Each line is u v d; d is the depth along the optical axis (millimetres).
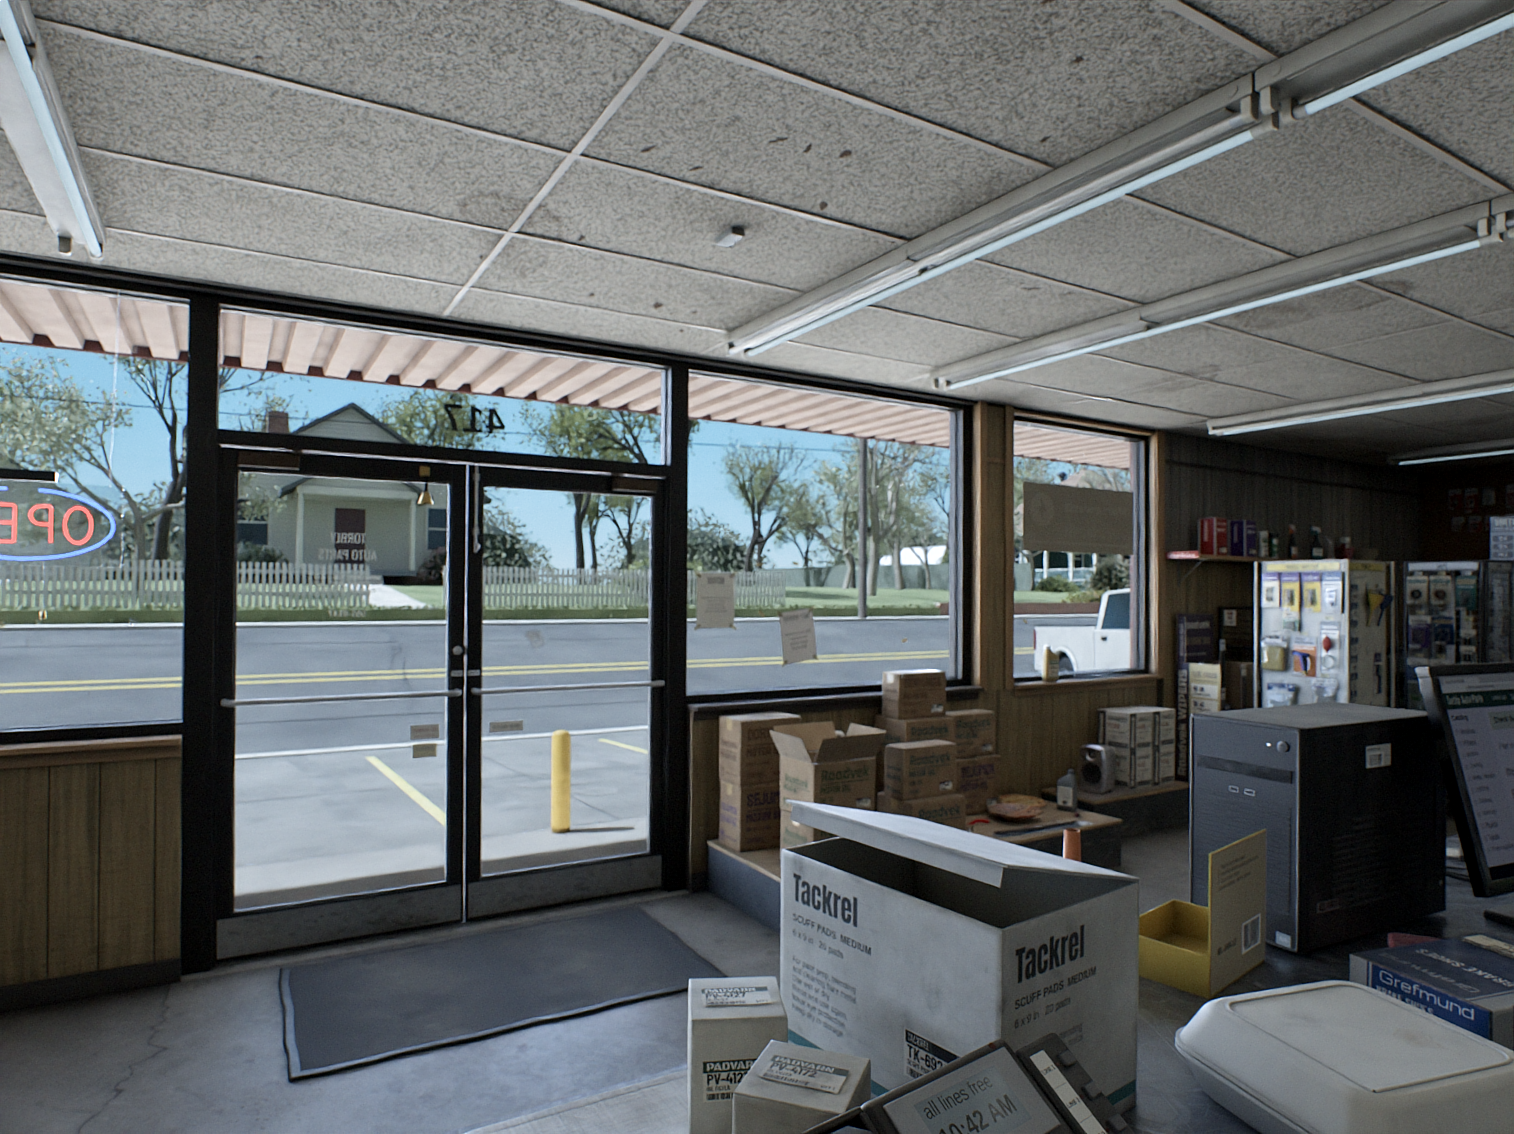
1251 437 6563
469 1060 2782
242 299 3485
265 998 3184
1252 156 2343
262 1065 2731
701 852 4426
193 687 3392
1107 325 3719
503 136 2280
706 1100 756
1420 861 1274
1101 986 783
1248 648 6399
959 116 2176
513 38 1875
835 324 3903
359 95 2093
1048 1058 658
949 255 2830
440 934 3815
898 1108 575
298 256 3115
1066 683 5687
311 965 3448
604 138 2298
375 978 3353
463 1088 2622
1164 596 6268
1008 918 933
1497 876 1173
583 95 2095
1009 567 5494
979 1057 635
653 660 4401
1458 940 1029
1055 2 1746
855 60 1949
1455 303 3501
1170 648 6321
